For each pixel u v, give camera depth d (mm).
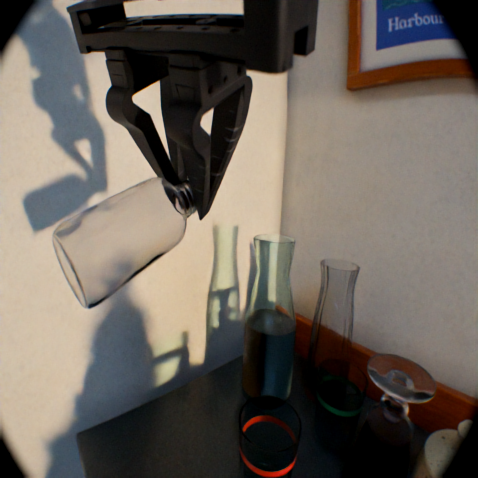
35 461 320
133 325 409
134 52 121
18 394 302
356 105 455
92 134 330
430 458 218
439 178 358
